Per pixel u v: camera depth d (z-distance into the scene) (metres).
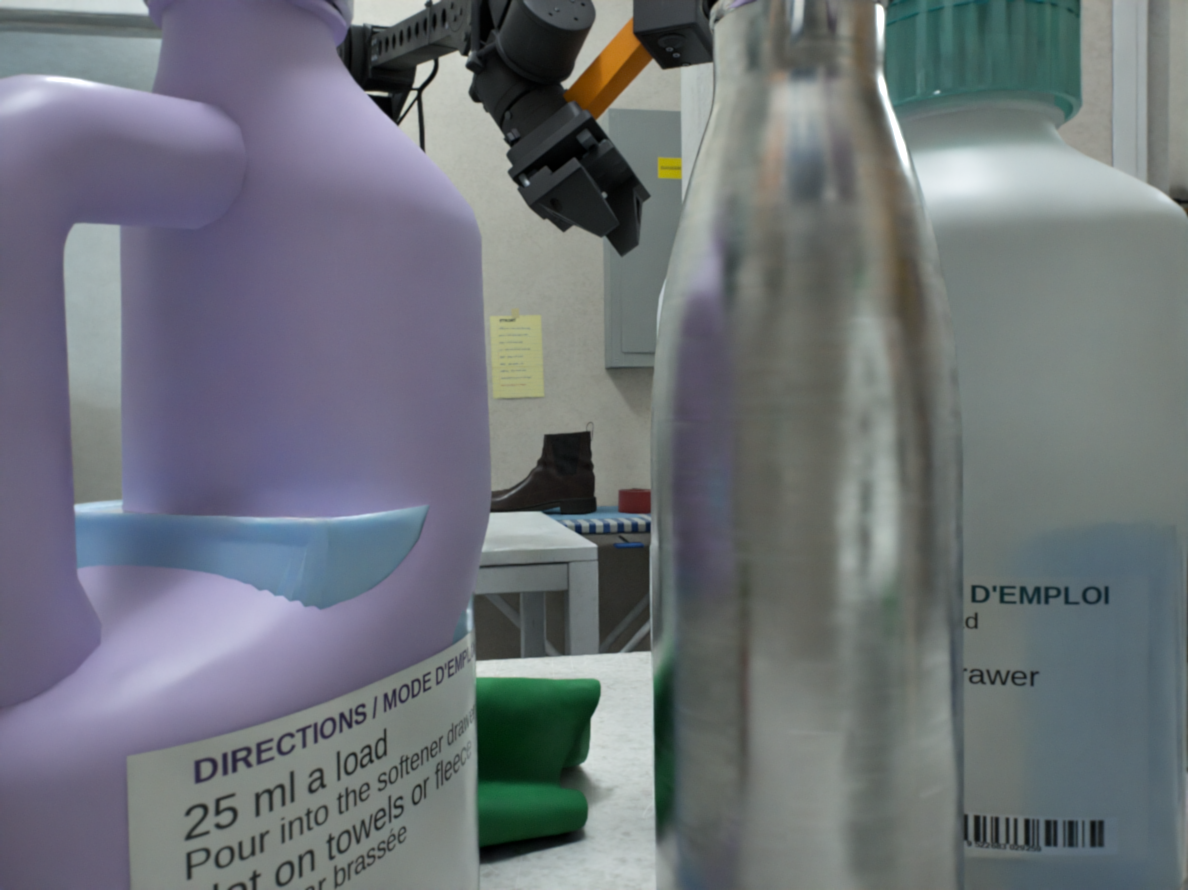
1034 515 0.256
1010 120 0.278
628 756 0.395
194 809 0.147
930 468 0.200
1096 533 0.255
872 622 0.195
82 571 0.187
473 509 0.213
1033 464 0.255
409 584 0.190
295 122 0.188
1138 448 0.252
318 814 0.165
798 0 0.207
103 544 0.190
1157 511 0.257
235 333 0.190
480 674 0.524
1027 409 0.255
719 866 0.205
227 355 0.190
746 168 0.206
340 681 0.170
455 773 0.207
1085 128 0.713
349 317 0.189
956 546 0.209
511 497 2.185
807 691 0.195
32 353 0.146
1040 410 0.254
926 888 0.201
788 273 0.197
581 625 1.004
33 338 0.146
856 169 0.201
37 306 0.147
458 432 0.208
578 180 0.663
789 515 0.195
